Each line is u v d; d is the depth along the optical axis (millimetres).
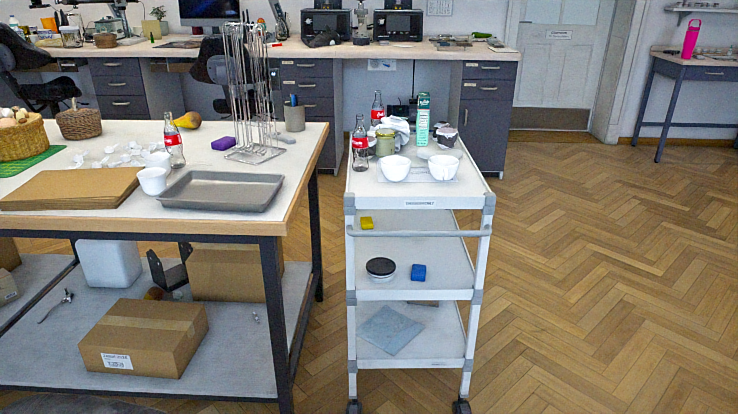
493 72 3216
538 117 4681
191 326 1595
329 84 3294
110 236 1239
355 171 1439
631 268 2497
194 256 1848
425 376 1814
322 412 1659
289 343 1681
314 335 2019
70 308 1842
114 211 1186
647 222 2973
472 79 3253
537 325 2084
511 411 1666
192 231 1155
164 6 3908
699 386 1764
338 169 3744
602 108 4429
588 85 4524
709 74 3607
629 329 2059
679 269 2489
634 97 4206
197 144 1662
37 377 1518
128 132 1786
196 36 3811
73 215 1164
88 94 4375
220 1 3783
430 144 1676
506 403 1698
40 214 1168
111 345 1493
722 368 1846
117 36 3494
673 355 1913
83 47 3329
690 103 4209
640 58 4054
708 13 3869
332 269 2477
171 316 1626
